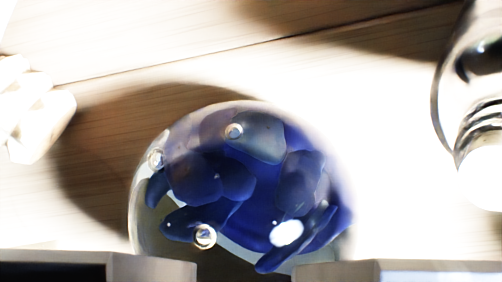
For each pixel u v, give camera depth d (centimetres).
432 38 28.0
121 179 34.9
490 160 18.2
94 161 34.9
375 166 30.8
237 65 30.8
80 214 36.4
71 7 32.0
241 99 31.4
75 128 34.5
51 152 35.4
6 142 32.1
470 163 18.4
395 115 29.7
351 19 28.7
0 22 30.7
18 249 13.1
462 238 30.9
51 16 32.5
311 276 17.4
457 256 31.3
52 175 36.0
